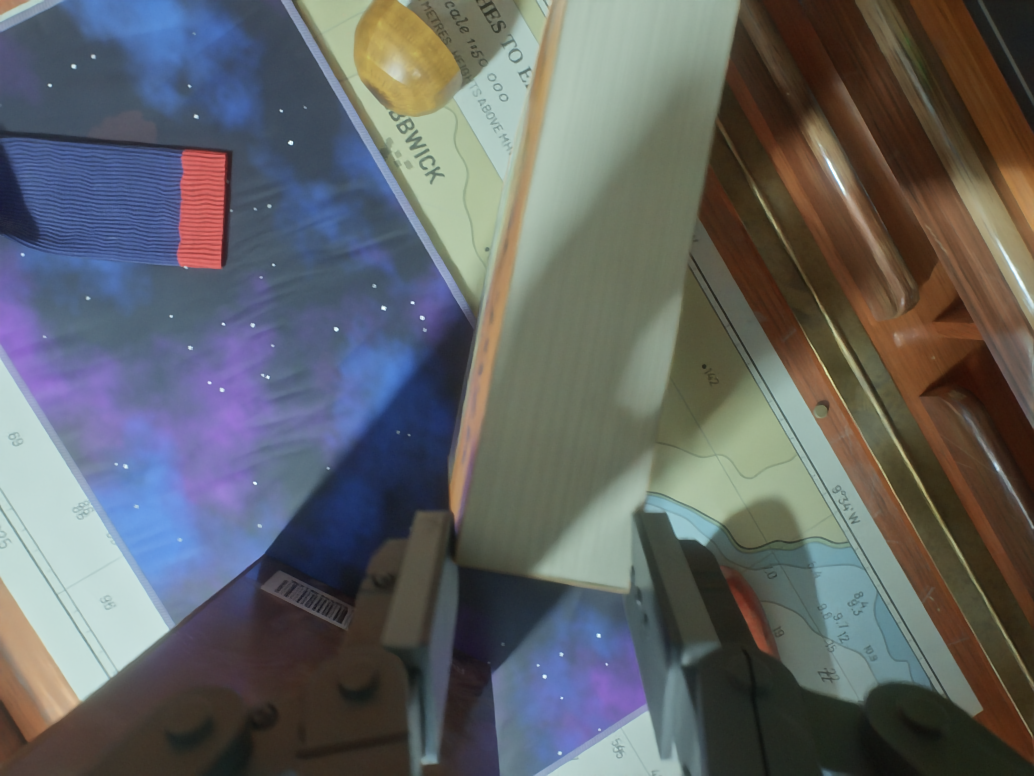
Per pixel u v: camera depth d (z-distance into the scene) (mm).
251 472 339
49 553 335
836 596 371
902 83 187
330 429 343
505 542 117
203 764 70
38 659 335
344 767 70
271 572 321
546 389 118
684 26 123
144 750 72
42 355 331
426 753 96
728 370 366
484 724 283
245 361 339
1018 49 163
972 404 349
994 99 177
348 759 71
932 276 377
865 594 373
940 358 377
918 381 376
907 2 183
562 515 118
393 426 346
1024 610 381
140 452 335
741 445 367
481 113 355
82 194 329
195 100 338
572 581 118
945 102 184
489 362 129
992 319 200
